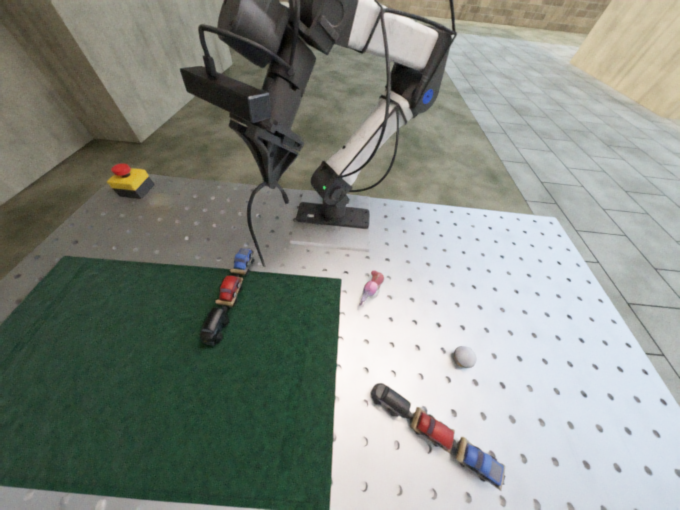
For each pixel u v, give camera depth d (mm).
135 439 348
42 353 408
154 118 2209
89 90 1762
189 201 665
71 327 438
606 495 343
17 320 439
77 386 383
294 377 411
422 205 714
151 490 317
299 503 318
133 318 455
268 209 664
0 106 1501
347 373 424
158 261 541
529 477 351
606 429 393
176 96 2455
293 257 570
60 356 408
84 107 1872
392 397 366
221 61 3204
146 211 633
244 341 442
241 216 642
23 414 356
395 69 461
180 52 2441
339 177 478
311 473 337
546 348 471
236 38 240
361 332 470
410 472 347
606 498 341
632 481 354
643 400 423
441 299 525
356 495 329
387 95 310
